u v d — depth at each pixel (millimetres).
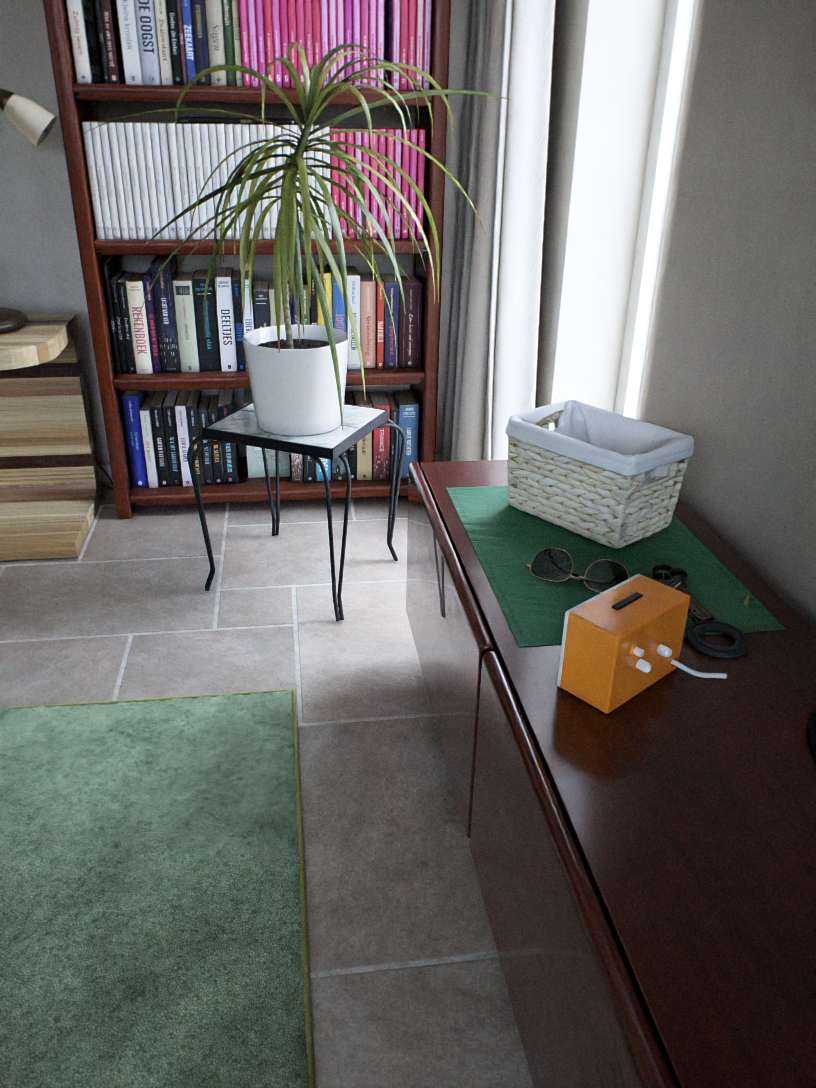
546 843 776
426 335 2145
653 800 797
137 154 1900
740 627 1065
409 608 1621
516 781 874
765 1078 569
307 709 1557
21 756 1417
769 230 1175
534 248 1964
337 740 1483
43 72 2018
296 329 1821
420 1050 998
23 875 1195
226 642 1746
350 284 2103
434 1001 1053
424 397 2216
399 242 2038
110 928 1124
